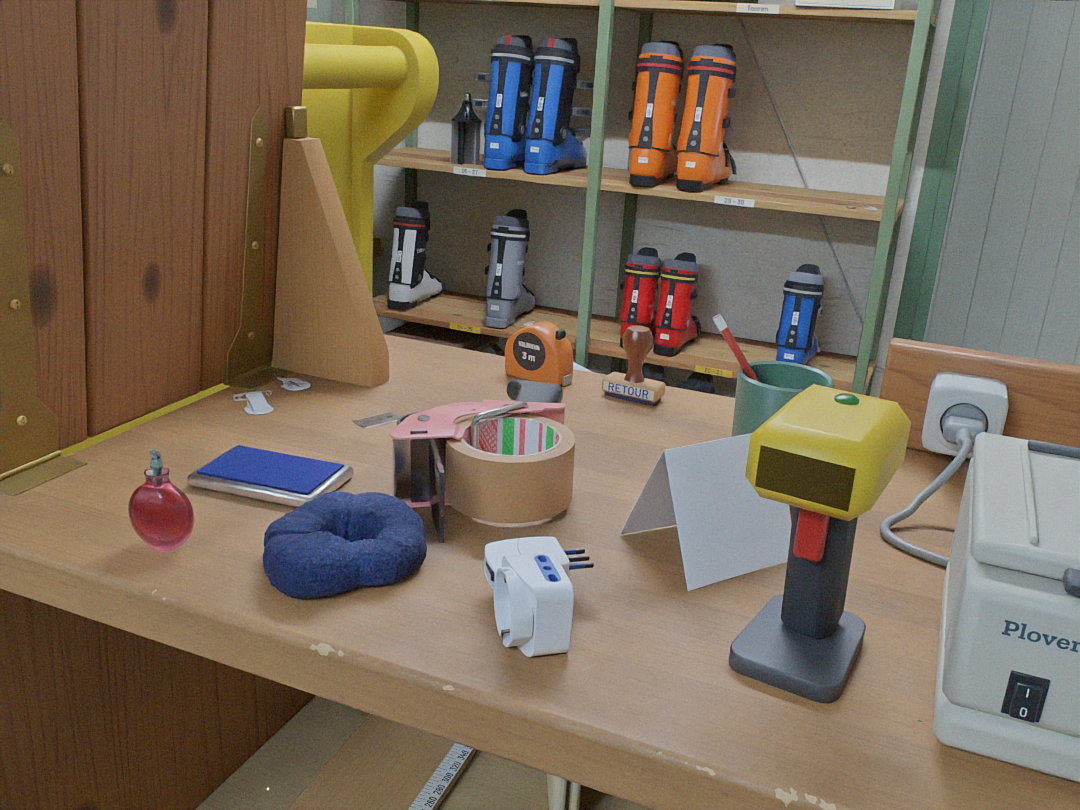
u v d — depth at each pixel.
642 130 2.529
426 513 0.758
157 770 0.970
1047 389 0.873
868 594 0.680
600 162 2.571
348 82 1.623
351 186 1.862
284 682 0.610
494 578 0.623
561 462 0.737
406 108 1.753
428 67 1.738
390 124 1.780
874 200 2.569
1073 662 0.482
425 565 0.684
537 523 0.752
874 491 0.506
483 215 3.143
